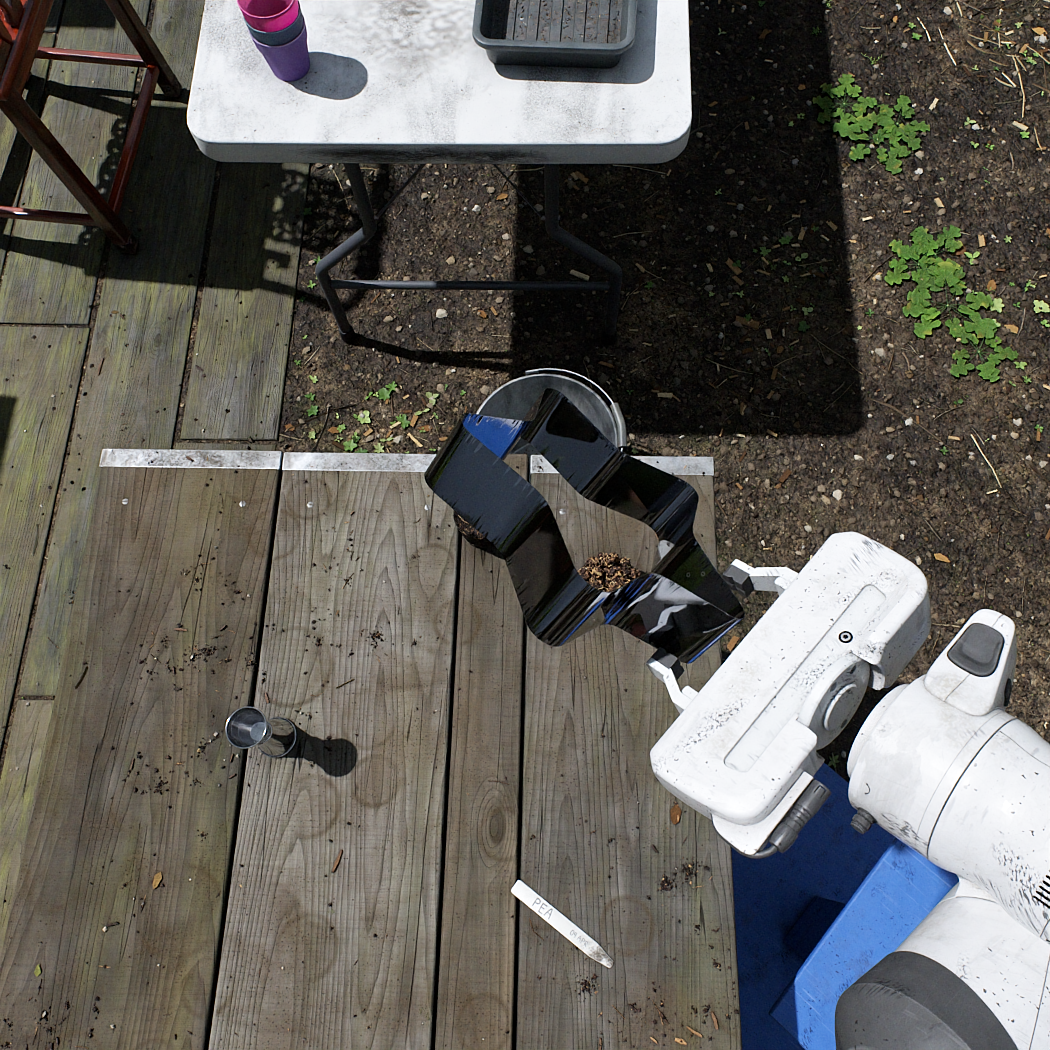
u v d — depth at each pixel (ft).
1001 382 6.582
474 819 3.220
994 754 1.474
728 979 3.036
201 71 4.609
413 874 3.168
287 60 4.427
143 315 6.982
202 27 4.700
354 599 3.494
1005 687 1.632
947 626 6.025
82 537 6.412
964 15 7.672
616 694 3.347
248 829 3.234
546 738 3.303
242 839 3.224
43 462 6.603
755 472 6.420
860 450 6.455
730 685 1.800
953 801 1.471
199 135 4.484
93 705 3.394
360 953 3.094
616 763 3.267
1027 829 1.409
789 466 6.426
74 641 3.475
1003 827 1.432
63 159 6.244
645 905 3.114
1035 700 5.857
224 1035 3.030
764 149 7.319
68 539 6.411
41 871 3.213
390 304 6.965
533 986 3.046
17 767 5.899
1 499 6.519
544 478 3.633
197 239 7.189
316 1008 3.046
